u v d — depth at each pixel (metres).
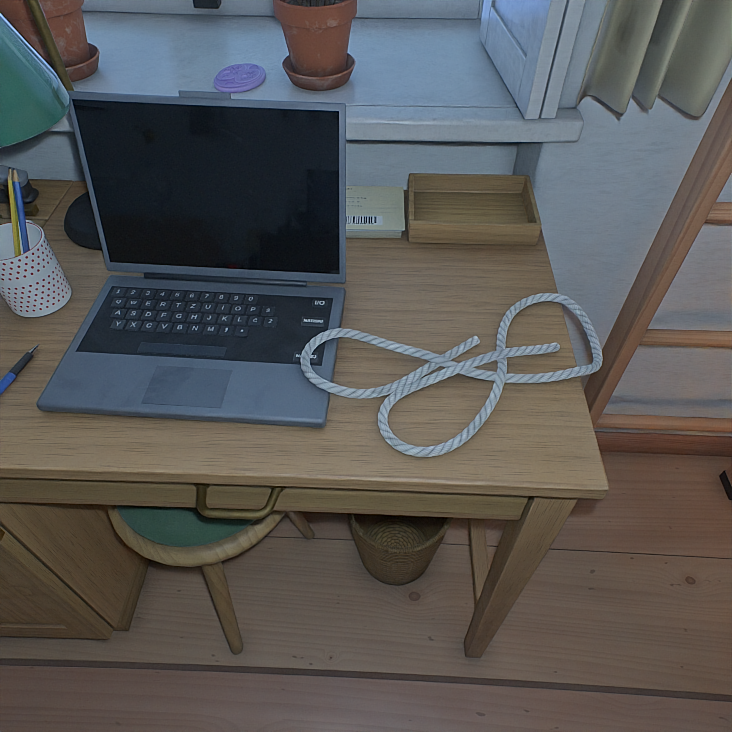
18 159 1.150
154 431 0.635
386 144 1.087
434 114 0.829
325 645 1.191
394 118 0.824
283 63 0.886
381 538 1.332
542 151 0.902
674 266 0.882
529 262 0.823
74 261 0.827
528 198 0.880
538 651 1.184
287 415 0.627
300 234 0.730
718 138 0.754
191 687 1.144
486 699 1.128
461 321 0.745
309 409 0.632
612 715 1.112
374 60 0.950
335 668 1.164
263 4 1.059
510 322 0.744
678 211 0.846
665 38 0.641
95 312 0.734
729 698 1.135
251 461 0.609
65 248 0.846
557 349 0.703
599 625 1.217
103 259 0.830
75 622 1.041
